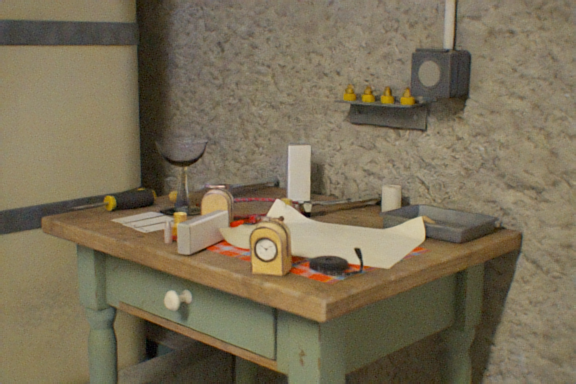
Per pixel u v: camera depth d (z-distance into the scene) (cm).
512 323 134.9
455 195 139.5
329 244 120.6
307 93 159.9
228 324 117.1
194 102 184.8
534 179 128.8
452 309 129.7
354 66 151.0
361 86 150.7
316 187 161.9
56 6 153.0
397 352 153.4
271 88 167.2
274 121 167.5
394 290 105.9
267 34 165.7
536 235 129.7
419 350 149.7
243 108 173.3
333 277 103.9
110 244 125.1
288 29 161.5
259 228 104.0
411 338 121.9
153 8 190.4
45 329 161.1
